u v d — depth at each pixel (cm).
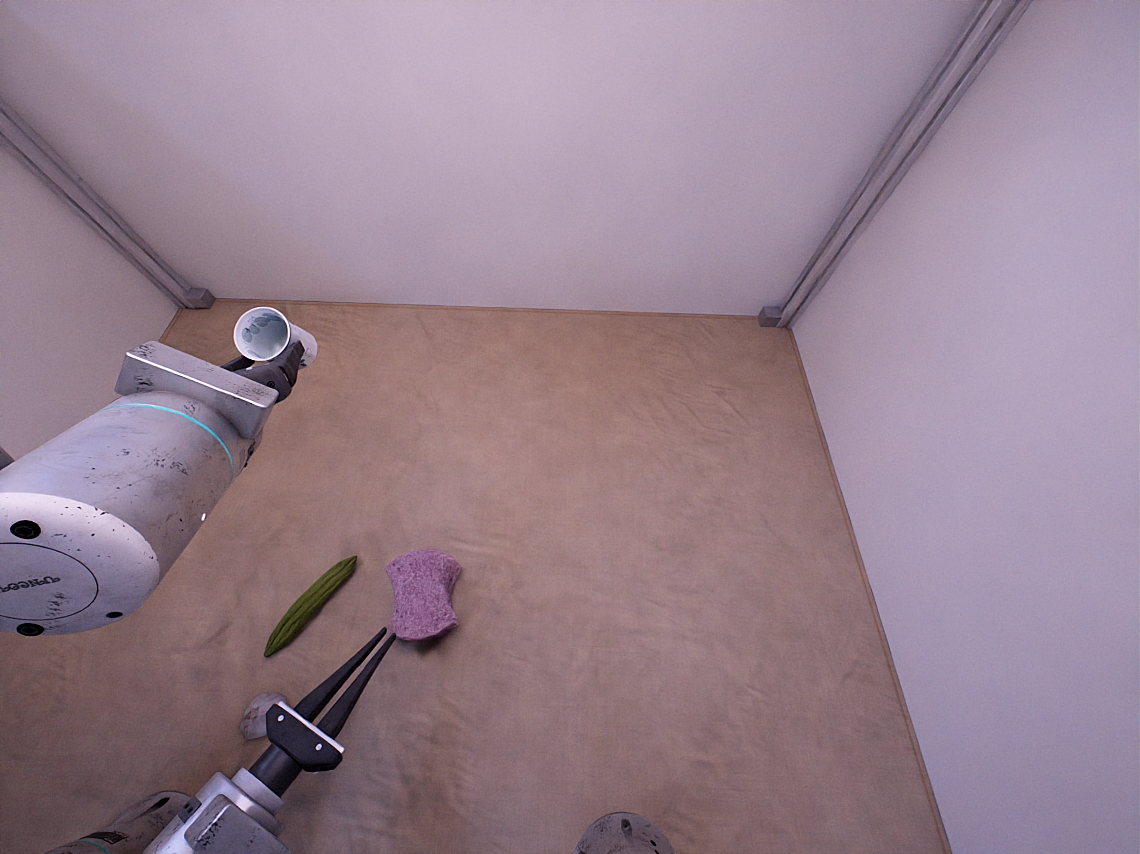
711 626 71.0
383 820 58.8
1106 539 42.6
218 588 73.4
